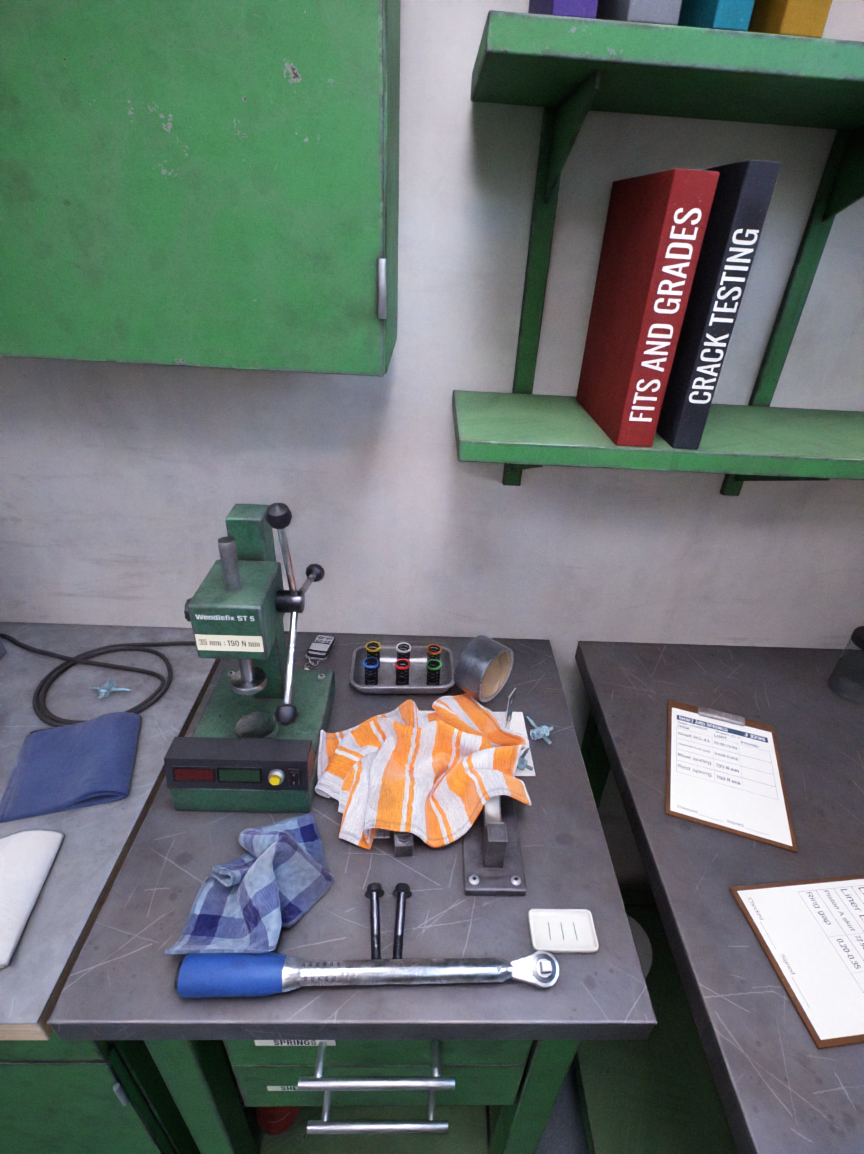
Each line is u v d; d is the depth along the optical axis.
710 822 0.761
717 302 0.577
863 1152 0.493
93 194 0.512
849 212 0.738
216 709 0.825
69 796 0.735
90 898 0.637
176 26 0.456
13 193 0.511
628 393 0.622
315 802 0.757
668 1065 1.145
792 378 0.845
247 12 0.453
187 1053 0.671
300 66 0.470
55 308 0.559
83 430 0.863
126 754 0.785
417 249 0.749
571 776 0.817
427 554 0.987
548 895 0.669
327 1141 1.023
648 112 0.658
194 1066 0.690
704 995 0.589
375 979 0.566
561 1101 1.233
